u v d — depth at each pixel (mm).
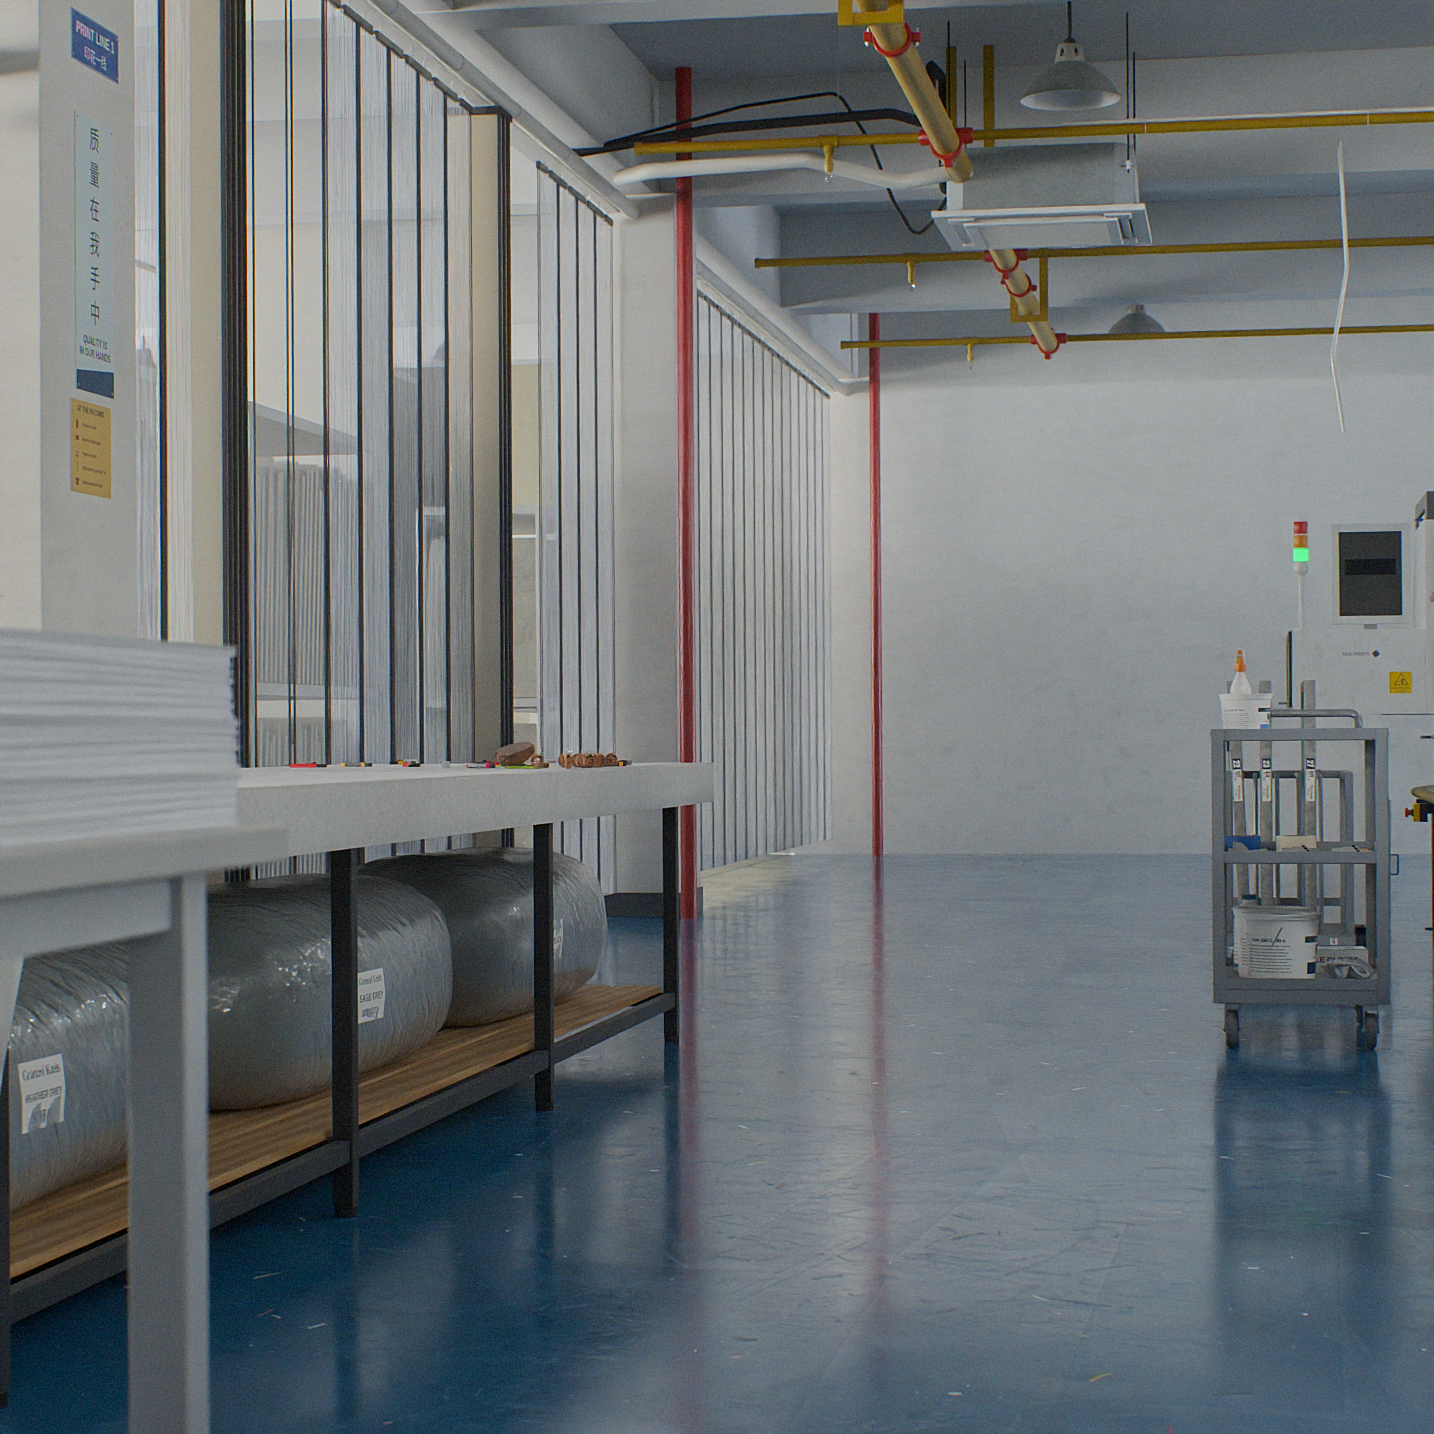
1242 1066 7896
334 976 5500
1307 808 10578
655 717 14608
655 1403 3950
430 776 6031
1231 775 10627
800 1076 7734
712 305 17315
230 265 8789
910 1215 5484
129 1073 1917
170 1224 1911
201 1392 1932
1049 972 11055
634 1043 8594
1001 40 13957
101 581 7266
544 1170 6085
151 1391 1913
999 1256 5046
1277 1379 4071
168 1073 1912
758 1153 6312
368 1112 5774
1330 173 14212
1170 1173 5985
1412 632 12391
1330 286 18028
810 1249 5128
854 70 14568
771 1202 5648
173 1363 1910
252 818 4757
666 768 8150
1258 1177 5923
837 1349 4291
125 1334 4431
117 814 1758
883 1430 3788
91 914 1781
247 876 8878
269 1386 4069
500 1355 4264
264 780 5702
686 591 14443
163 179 8540
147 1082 1914
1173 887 17092
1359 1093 7288
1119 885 17358
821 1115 6937
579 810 7086
